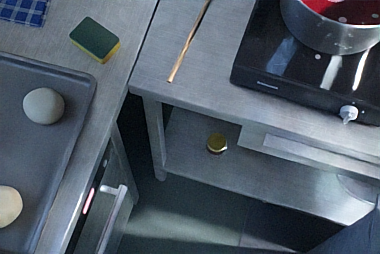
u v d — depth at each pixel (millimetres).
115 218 1301
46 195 1104
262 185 1839
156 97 1213
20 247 1068
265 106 1182
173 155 1873
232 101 1185
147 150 2088
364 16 1101
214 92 1192
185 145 1886
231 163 1865
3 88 1186
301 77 1124
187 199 2022
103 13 1259
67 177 1121
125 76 1203
